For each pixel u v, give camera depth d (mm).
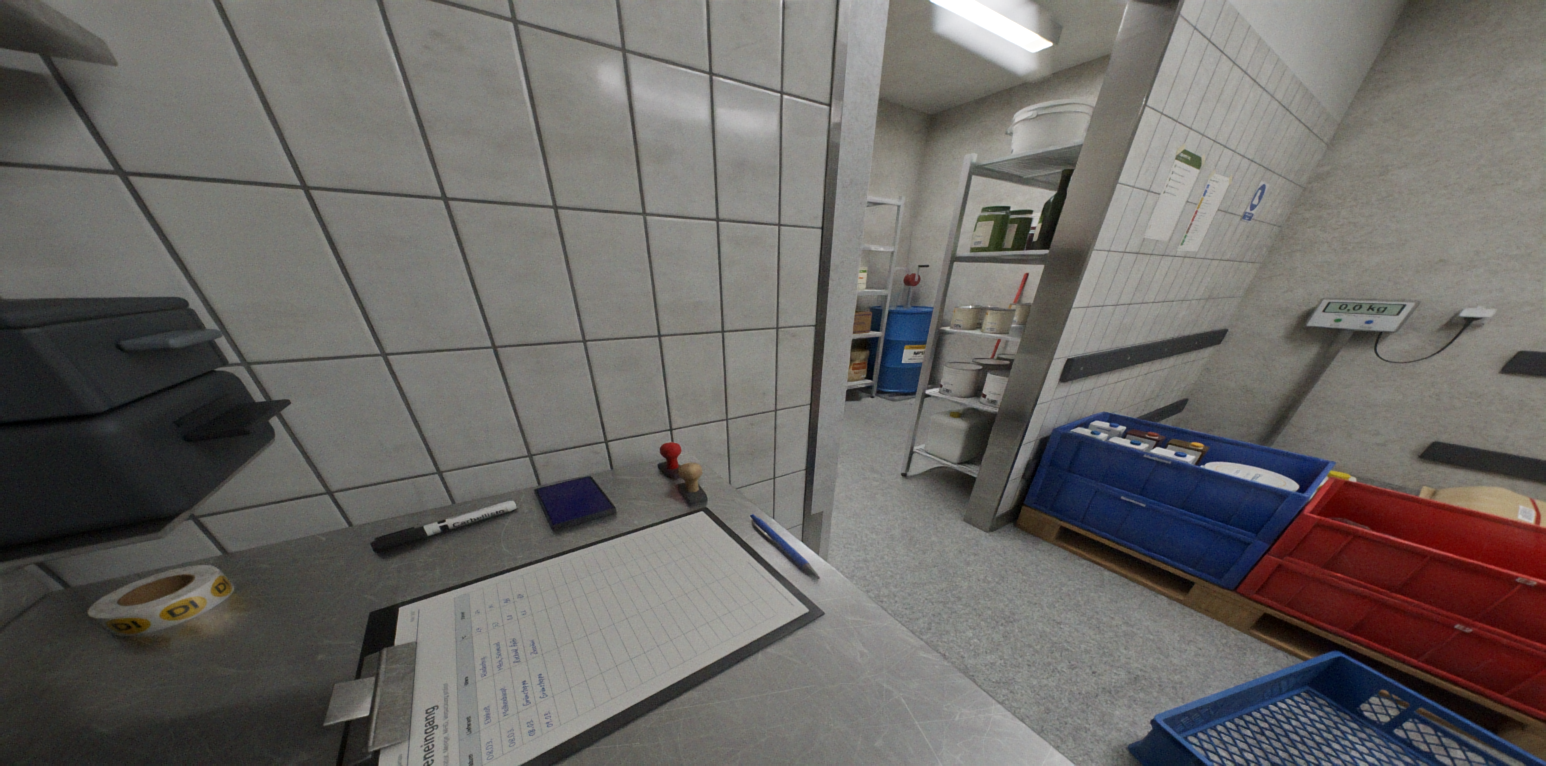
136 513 222
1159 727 852
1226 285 1946
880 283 3694
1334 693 1019
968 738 279
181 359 266
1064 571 1476
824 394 1021
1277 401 2167
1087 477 1465
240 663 328
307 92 367
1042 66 2471
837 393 1044
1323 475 1163
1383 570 990
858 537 1657
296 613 377
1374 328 1807
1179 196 1312
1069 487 1523
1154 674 1095
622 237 545
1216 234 1611
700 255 608
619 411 646
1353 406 1975
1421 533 1157
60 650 338
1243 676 1092
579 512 521
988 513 1661
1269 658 1144
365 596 397
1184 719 905
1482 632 898
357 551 461
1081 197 1146
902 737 280
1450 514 1112
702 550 461
